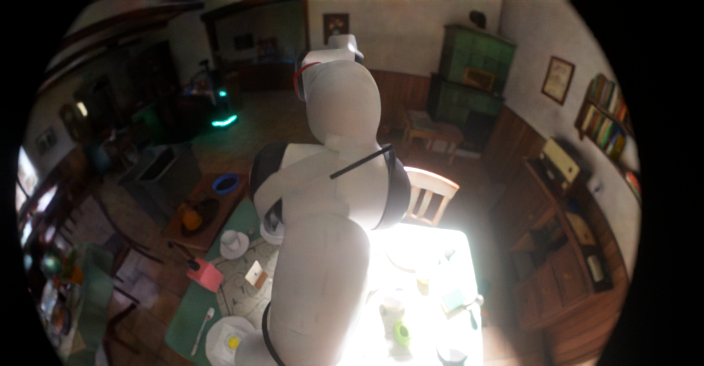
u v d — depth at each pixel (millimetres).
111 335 777
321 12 2185
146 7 1196
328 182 211
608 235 475
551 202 901
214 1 2076
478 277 1371
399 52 2406
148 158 1344
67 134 1789
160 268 1472
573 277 592
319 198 209
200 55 2869
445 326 549
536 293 885
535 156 1398
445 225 1781
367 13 2087
